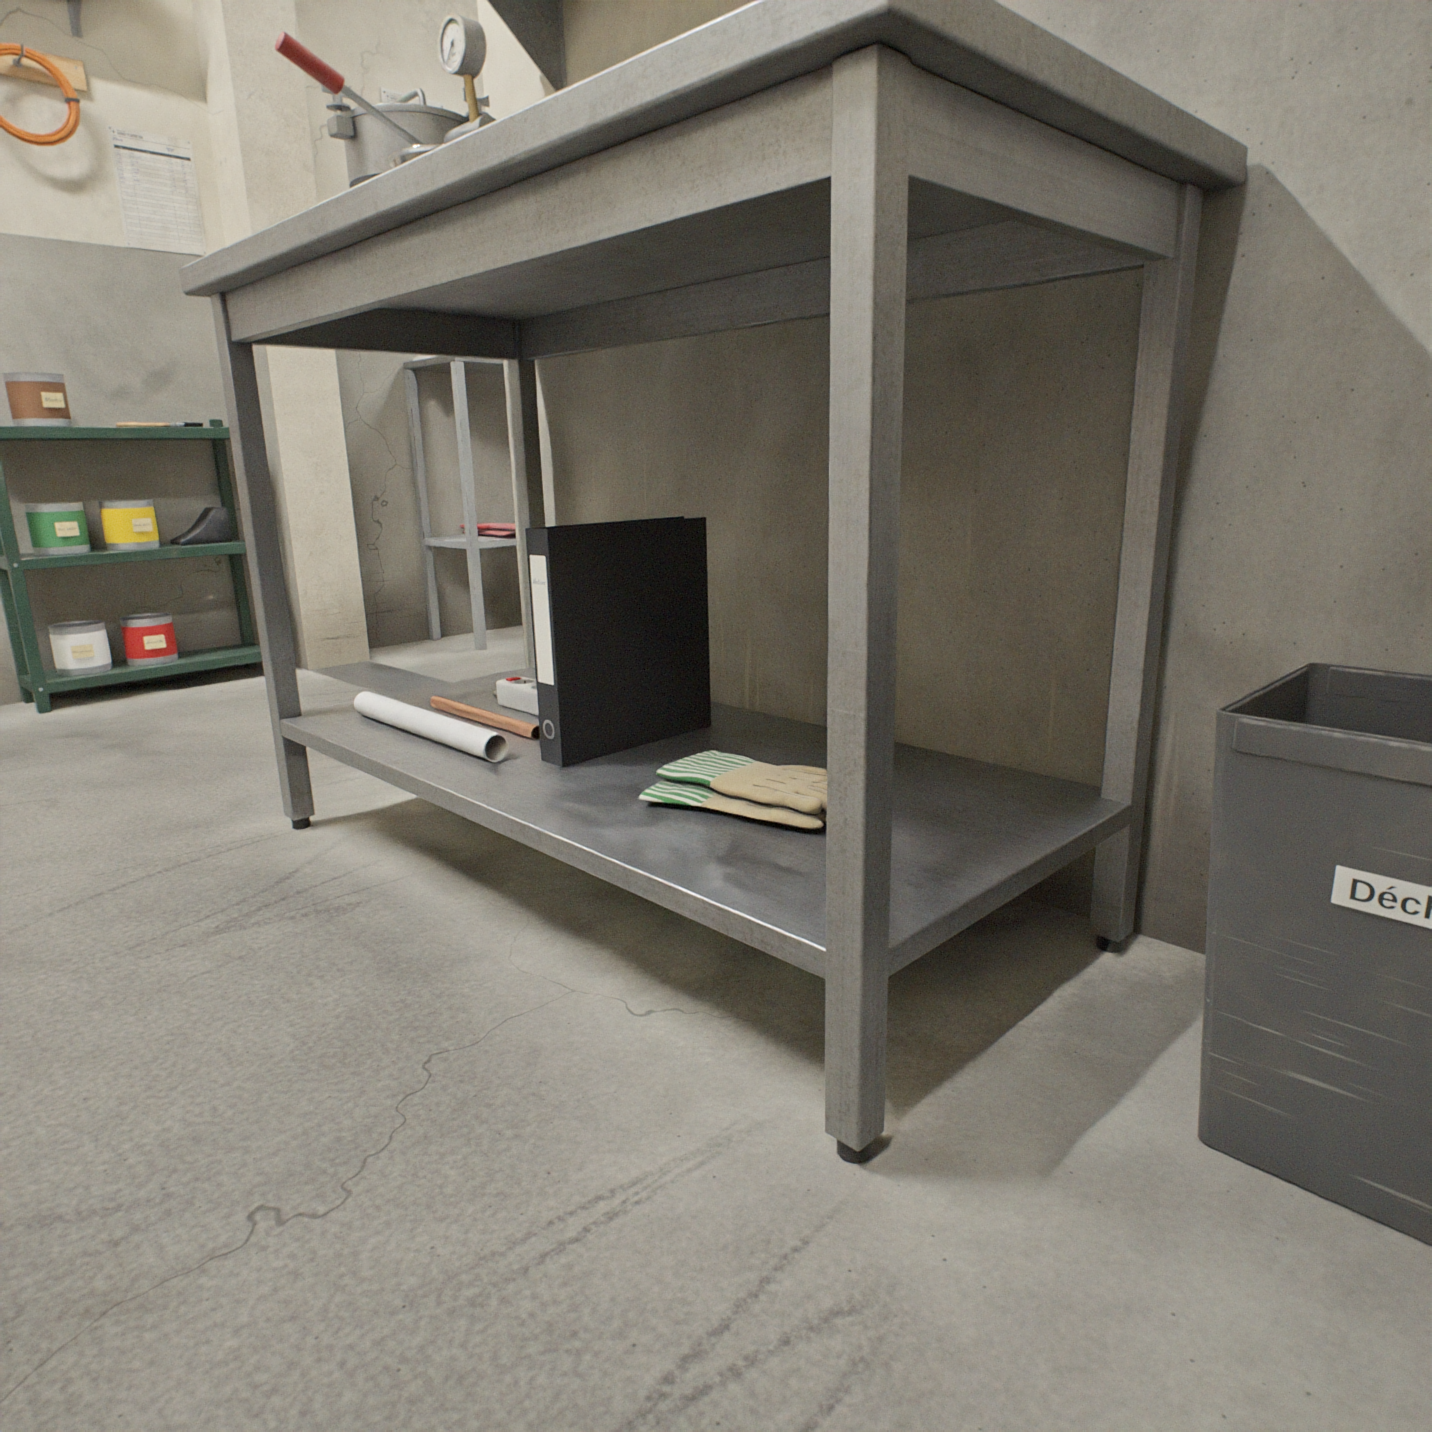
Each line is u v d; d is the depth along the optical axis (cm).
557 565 127.6
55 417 249.6
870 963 80.7
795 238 119.7
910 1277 74.2
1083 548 121.4
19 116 248.1
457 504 351.3
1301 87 96.6
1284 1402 63.9
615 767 133.4
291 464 289.5
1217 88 101.7
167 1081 100.2
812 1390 65.4
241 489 154.9
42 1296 74.3
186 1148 90.2
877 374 68.6
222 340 148.6
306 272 126.7
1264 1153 83.6
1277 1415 63.0
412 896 142.0
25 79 246.9
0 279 250.8
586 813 116.1
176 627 293.3
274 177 273.4
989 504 129.2
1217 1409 63.5
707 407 161.9
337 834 166.8
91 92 257.5
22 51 239.3
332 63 297.6
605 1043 105.0
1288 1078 80.6
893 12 59.7
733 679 170.1
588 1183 84.7
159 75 267.4
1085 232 87.6
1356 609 102.0
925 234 119.2
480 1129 91.9
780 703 163.2
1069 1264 75.1
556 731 133.1
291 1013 112.2
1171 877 121.6
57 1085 100.0
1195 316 107.4
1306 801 74.5
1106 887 119.4
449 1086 98.4
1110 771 116.1
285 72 271.0
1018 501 126.2
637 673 140.4
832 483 72.5
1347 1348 67.6
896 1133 90.0
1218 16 100.4
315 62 117.4
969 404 128.5
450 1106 95.3
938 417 132.0
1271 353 102.9
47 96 251.3
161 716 250.2
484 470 356.6
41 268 256.3
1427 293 92.8
